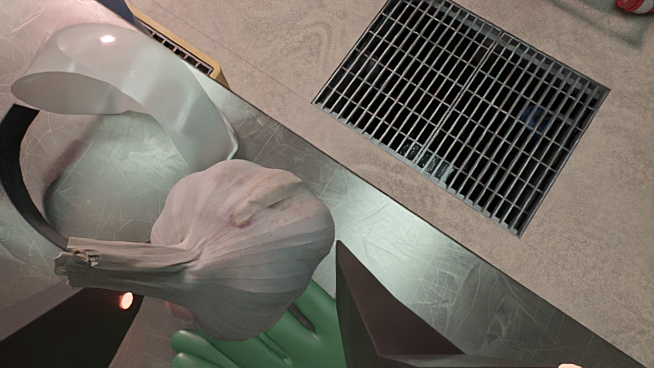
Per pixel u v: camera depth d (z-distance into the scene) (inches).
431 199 46.96
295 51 51.68
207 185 4.15
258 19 52.88
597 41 50.25
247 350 10.28
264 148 12.01
